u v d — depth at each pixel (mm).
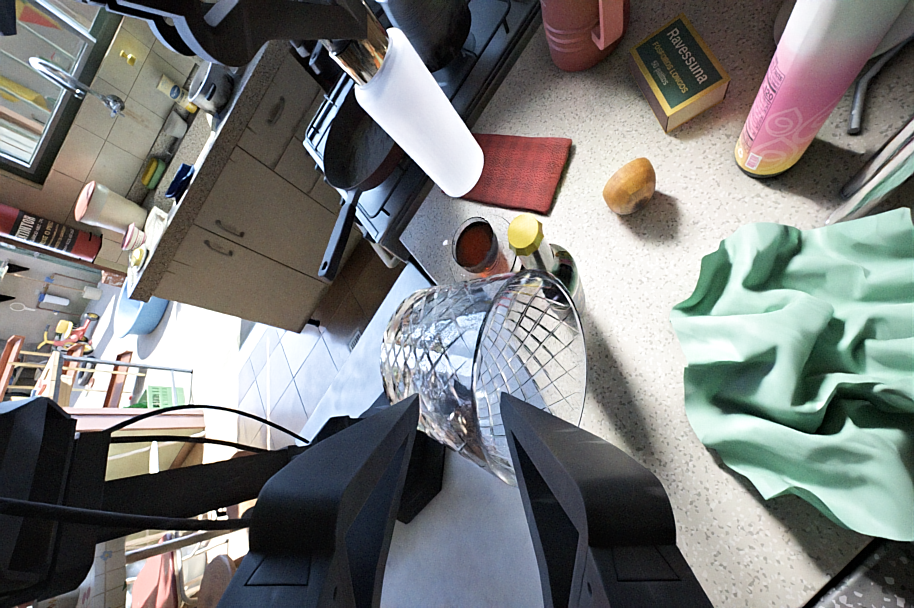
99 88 1221
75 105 1233
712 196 328
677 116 349
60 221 1344
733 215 315
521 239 207
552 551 90
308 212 1502
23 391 5049
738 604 253
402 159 650
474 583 458
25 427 196
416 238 533
